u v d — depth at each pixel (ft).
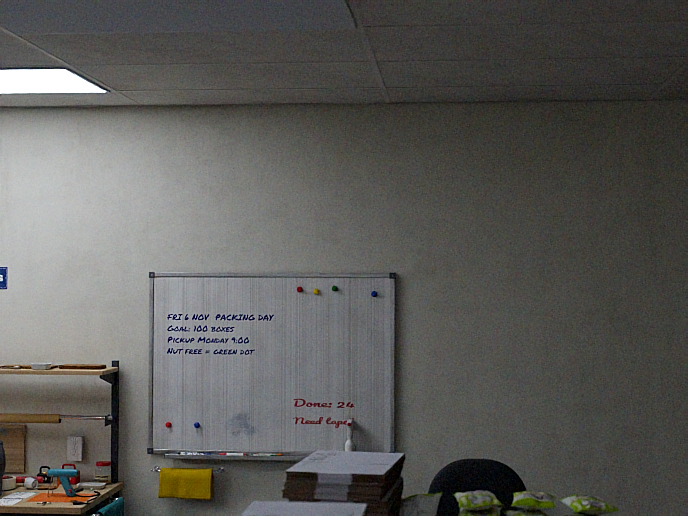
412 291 17.962
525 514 12.526
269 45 13.644
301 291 18.057
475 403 17.833
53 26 12.534
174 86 16.584
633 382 17.616
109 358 18.390
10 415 17.916
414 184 17.995
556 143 17.804
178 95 17.396
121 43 13.573
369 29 12.749
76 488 17.426
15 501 16.621
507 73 15.435
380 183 18.046
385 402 17.911
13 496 17.001
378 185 18.048
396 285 17.987
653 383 17.588
